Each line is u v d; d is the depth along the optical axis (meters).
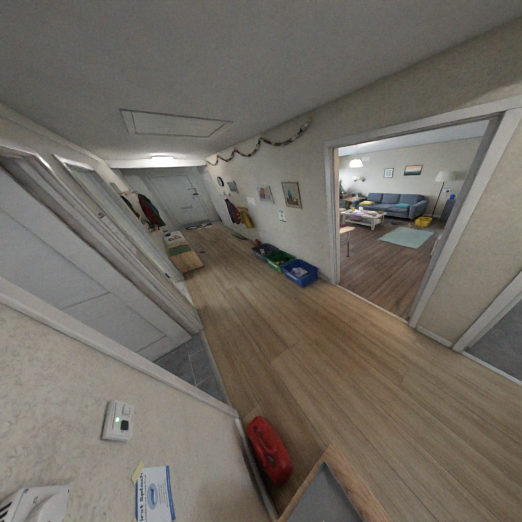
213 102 0.975
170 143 1.922
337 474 0.463
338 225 1.728
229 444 0.780
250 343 1.529
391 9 0.479
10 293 0.336
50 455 0.263
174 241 3.161
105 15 0.434
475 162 0.834
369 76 0.825
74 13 0.423
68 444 0.290
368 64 0.728
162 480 0.397
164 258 2.316
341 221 4.884
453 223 0.963
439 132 2.574
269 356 1.408
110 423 0.358
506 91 0.623
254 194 2.626
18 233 0.798
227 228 5.061
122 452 0.357
